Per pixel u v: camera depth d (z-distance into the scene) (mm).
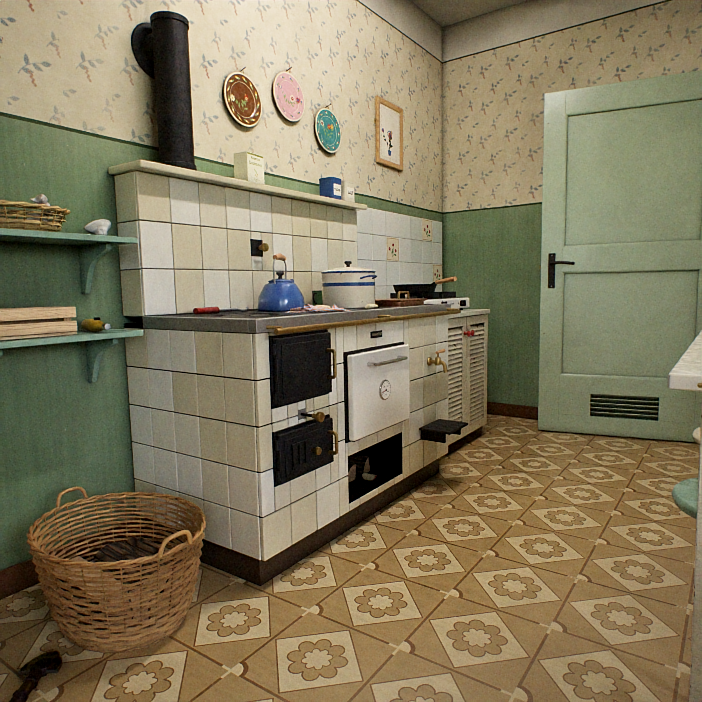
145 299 1881
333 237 2729
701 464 1028
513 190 3694
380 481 2258
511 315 3790
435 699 1234
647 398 3222
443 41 3867
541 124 3547
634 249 3146
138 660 1384
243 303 2254
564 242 3292
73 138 1786
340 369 1941
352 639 1451
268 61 2489
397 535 2053
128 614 1375
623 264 3177
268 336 1640
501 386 3884
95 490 1909
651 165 3082
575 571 1771
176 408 1835
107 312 1913
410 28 3502
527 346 3749
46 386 1755
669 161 3046
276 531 1706
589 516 2187
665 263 3094
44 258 1731
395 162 3417
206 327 1699
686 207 3039
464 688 1266
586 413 3346
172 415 1852
